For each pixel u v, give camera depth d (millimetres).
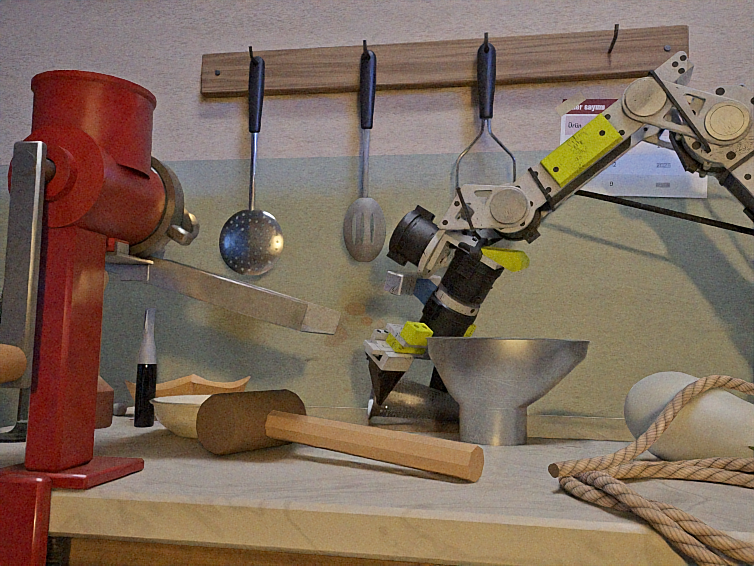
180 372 1136
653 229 1026
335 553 414
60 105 474
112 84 483
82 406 479
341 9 1146
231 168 1154
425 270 842
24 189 438
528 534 394
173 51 1193
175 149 1175
